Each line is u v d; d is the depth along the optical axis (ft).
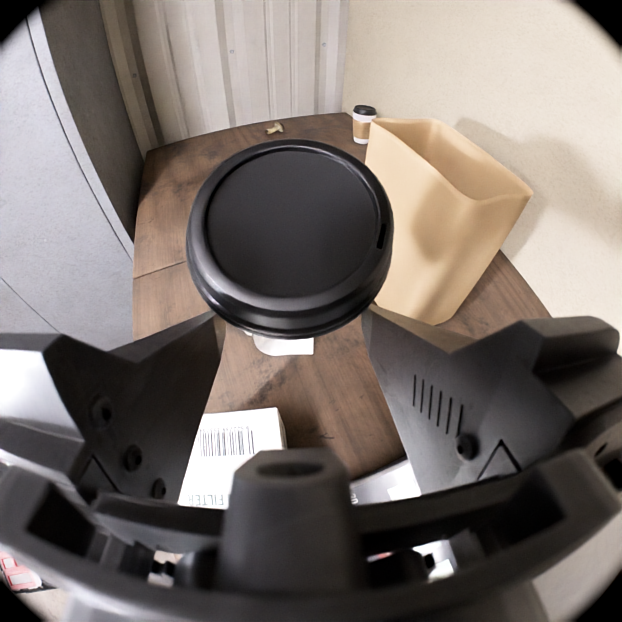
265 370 1.217
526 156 1.210
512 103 1.117
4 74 0.541
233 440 0.754
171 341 0.223
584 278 1.105
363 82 2.345
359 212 0.253
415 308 1.075
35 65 0.631
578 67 0.622
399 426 0.267
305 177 0.261
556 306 1.344
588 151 0.826
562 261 1.226
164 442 0.203
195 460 0.715
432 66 1.505
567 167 0.987
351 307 0.256
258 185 0.258
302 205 0.254
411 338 0.238
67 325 2.162
